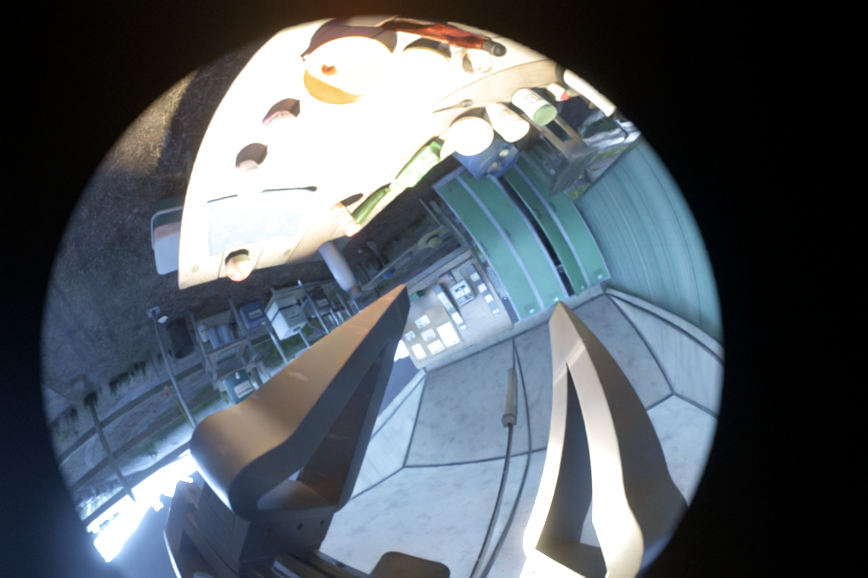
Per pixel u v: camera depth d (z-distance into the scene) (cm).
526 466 115.4
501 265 177.6
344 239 83.4
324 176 41.7
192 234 30.7
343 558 80.2
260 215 41.8
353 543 94.0
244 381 180.3
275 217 46.3
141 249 53.3
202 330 153.5
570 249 129.2
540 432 141.0
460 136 35.1
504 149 61.7
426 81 16.6
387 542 88.7
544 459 113.8
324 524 5.2
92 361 53.0
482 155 67.9
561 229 126.6
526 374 192.9
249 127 16.2
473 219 171.9
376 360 6.5
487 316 238.9
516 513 76.8
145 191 29.4
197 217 27.8
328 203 54.4
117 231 29.1
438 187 173.0
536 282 164.0
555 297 157.6
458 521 90.4
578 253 125.9
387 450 229.7
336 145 32.3
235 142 17.7
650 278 53.1
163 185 36.4
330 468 6.2
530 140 70.7
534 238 147.2
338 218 57.5
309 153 31.3
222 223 34.8
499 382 213.8
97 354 57.2
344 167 41.6
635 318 97.2
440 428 232.9
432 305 273.0
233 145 18.0
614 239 81.2
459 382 262.5
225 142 16.2
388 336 6.4
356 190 54.5
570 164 46.4
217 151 16.9
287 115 16.2
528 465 116.0
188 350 153.2
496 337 257.7
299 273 233.9
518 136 30.8
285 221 50.4
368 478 197.6
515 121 24.1
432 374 326.2
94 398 63.0
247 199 33.6
